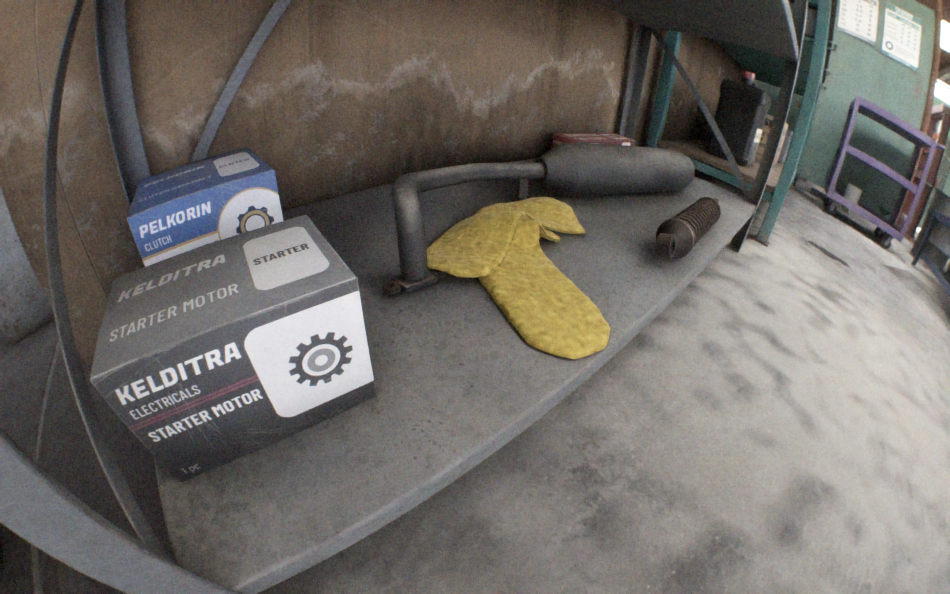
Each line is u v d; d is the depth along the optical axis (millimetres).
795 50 426
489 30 558
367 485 188
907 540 160
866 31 917
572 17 650
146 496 253
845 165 1491
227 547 142
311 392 201
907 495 214
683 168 619
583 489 322
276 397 186
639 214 553
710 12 439
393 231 442
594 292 359
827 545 216
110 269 355
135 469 273
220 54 330
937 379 387
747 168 962
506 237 395
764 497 289
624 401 416
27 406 273
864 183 1408
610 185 558
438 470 200
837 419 362
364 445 209
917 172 1557
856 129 1322
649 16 634
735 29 481
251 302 159
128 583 72
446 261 360
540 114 756
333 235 428
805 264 809
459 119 632
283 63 392
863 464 286
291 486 180
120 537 66
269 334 164
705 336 522
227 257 192
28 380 308
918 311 662
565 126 831
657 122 1024
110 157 295
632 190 599
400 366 265
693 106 1301
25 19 108
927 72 643
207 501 160
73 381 115
